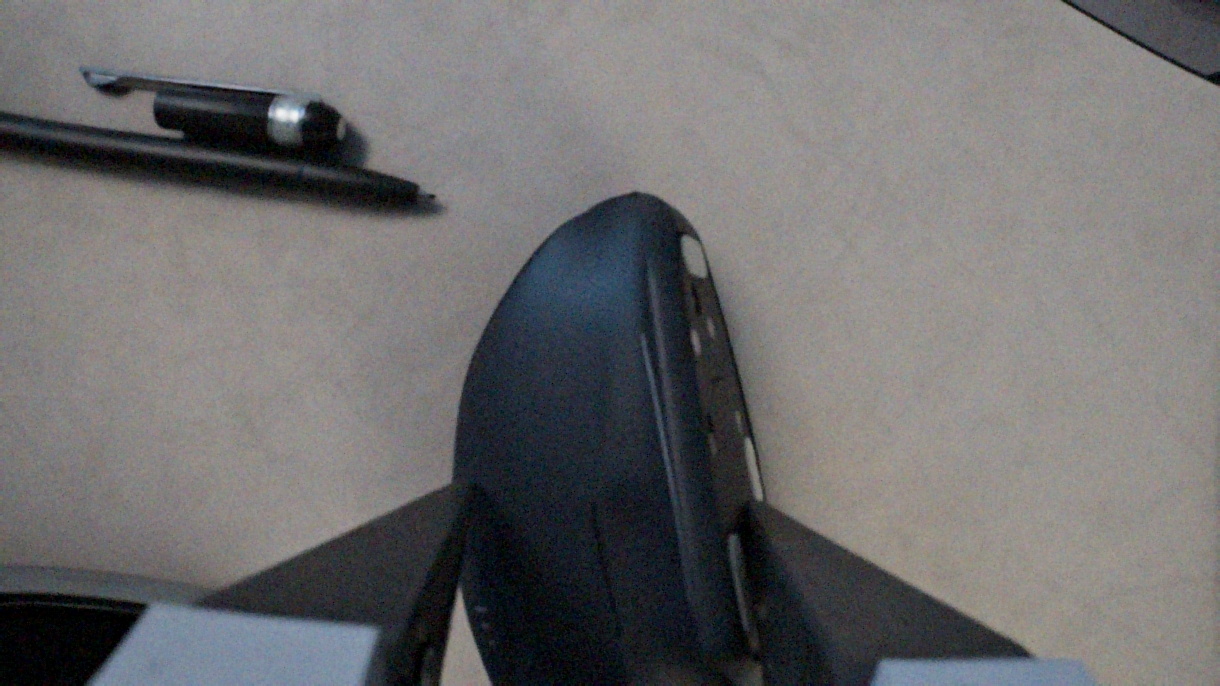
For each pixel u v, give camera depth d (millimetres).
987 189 166
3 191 154
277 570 93
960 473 171
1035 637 176
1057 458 173
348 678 63
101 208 156
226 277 159
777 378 167
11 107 153
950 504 172
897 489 171
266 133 148
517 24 158
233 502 162
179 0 153
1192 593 178
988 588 174
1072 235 169
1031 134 166
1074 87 166
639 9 159
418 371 162
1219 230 171
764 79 162
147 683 59
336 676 63
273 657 64
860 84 163
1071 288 169
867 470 170
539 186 161
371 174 152
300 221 159
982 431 171
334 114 150
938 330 168
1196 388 173
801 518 170
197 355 159
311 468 163
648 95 161
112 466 160
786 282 166
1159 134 168
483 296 162
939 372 169
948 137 165
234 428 161
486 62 158
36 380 158
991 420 171
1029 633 176
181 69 154
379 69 157
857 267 166
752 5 160
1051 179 167
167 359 159
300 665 64
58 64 153
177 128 148
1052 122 166
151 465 161
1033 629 176
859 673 82
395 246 160
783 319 166
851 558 113
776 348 167
